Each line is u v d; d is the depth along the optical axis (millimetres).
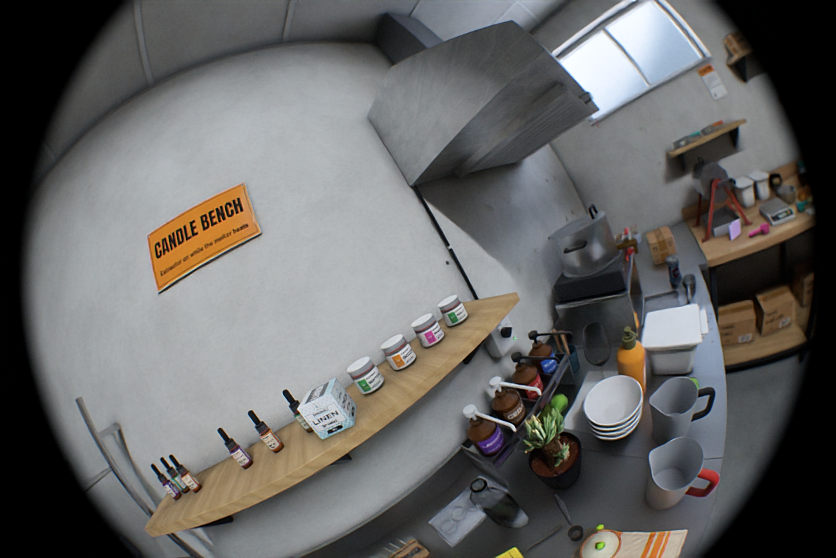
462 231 706
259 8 298
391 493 414
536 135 616
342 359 461
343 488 370
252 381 356
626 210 1144
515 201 902
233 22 284
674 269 541
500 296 498
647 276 751
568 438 351
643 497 135
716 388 159
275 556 191
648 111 693
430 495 439
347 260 517
